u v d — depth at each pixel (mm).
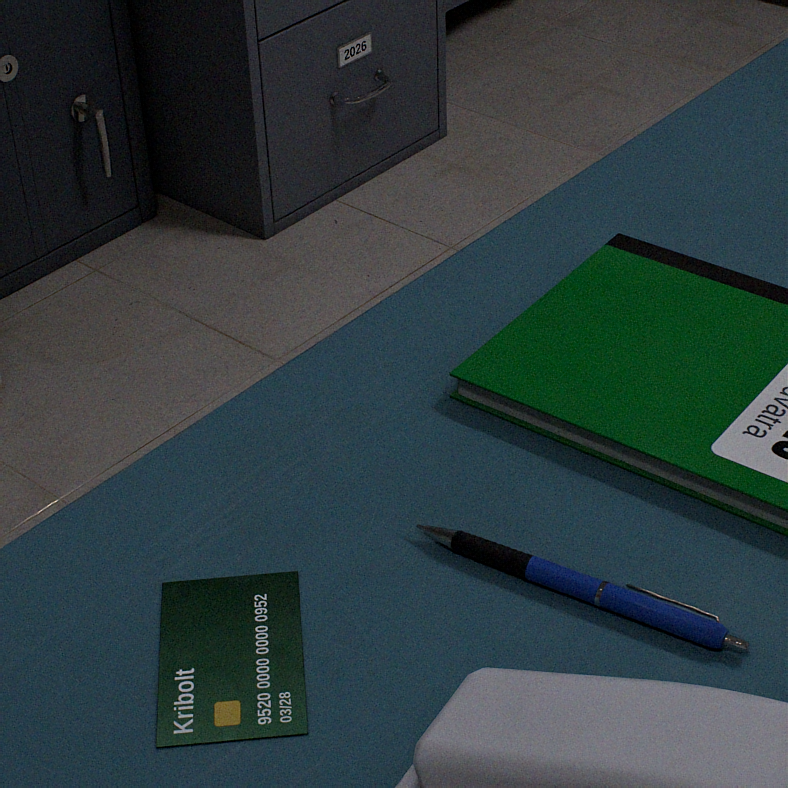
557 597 617
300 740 562
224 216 2639
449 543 635
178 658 595
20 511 2060
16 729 570
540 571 617
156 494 675
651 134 927
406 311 783
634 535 644
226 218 2638
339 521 657
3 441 2182
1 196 2397
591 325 743
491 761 472
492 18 3297
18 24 2301
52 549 648
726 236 831
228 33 2407
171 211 2684
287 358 2322
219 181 2602
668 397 696
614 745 454
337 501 667
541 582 618
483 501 664
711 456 662
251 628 607
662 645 594
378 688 581
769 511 644
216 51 2446
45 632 610
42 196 2459
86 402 2250
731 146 912
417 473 681
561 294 765
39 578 634
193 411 2225
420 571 631
